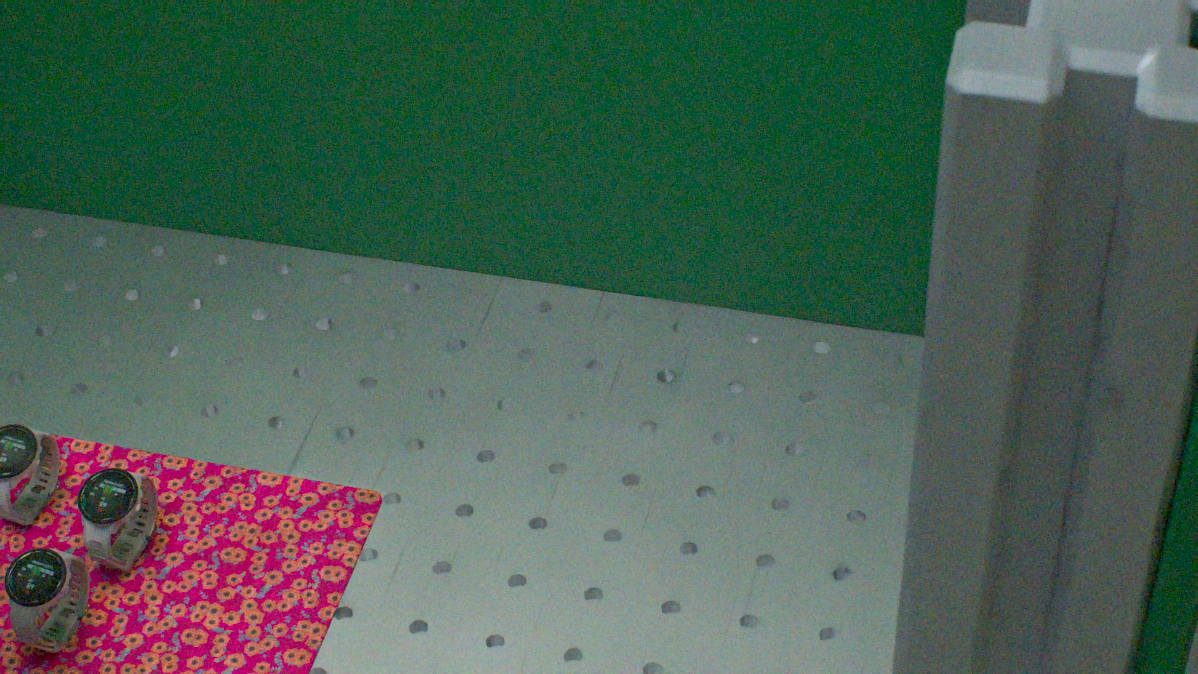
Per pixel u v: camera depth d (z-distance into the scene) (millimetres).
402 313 1642
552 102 1533
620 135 1538
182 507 1509
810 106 1476
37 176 1724
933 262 230
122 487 1438
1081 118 219
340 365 1605
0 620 1443
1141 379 232
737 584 1438
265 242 1709
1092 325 238
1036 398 248
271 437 1556
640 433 1541
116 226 1732
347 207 1658
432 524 1489
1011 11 227
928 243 1532
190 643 1422
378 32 1530
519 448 1536
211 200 1691
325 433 1556
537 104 1538
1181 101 208
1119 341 229
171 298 1667
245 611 1439
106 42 1604
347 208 1658
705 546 1463
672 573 1447
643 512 1487
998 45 215
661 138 1530
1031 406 249
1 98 1674
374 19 1523
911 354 1583
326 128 1607
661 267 1616
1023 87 211
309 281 1673
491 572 1456
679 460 1520
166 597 1451
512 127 1559
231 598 1448
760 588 1434
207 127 1638
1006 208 221
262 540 1483
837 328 1607
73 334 1644
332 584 1452
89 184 1715
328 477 1525
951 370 239
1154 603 257
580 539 1473
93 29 1599
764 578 1440
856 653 1391
